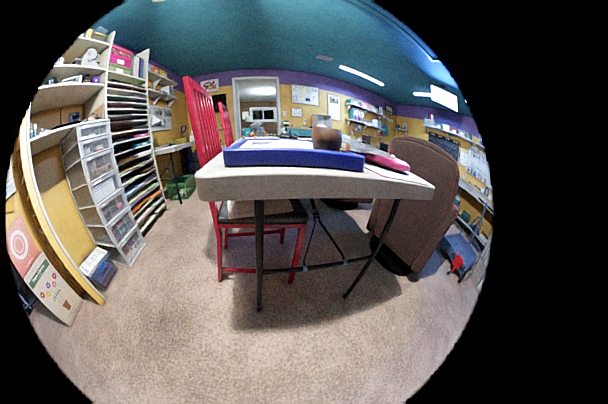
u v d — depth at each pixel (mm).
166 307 686
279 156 251
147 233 1323
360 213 1449
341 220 1363
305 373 364
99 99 504
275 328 600
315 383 305
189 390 290
